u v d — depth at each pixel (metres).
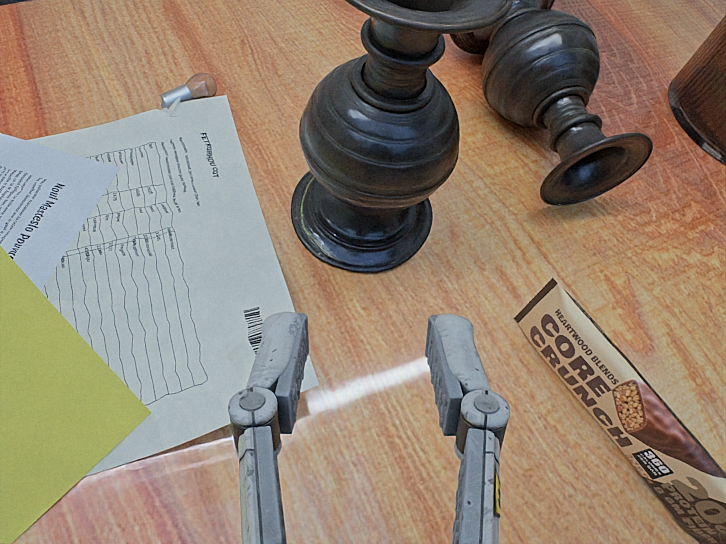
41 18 0.437
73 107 0.392
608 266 0.387
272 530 0.095
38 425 0.279
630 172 0.385
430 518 0.286
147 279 0.331
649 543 0.294
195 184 0.371
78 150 0.372
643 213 0.418
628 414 0.288
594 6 0.562
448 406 0.129
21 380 0.289
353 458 0.296
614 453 0.318
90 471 0.273
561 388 0.334
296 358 0.139
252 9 0.475
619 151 0.367
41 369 0.294
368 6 0.196
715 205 0.436
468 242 0.379
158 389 0.296
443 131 0.276
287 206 0.373
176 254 0.342
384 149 0.266
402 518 0.284
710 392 0.347
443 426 0.134
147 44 0.435
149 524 0.266
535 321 0.328
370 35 0.242
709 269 0.400
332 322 0.335
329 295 0.344
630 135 0.332
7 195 0.346
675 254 0.402
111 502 0.268
